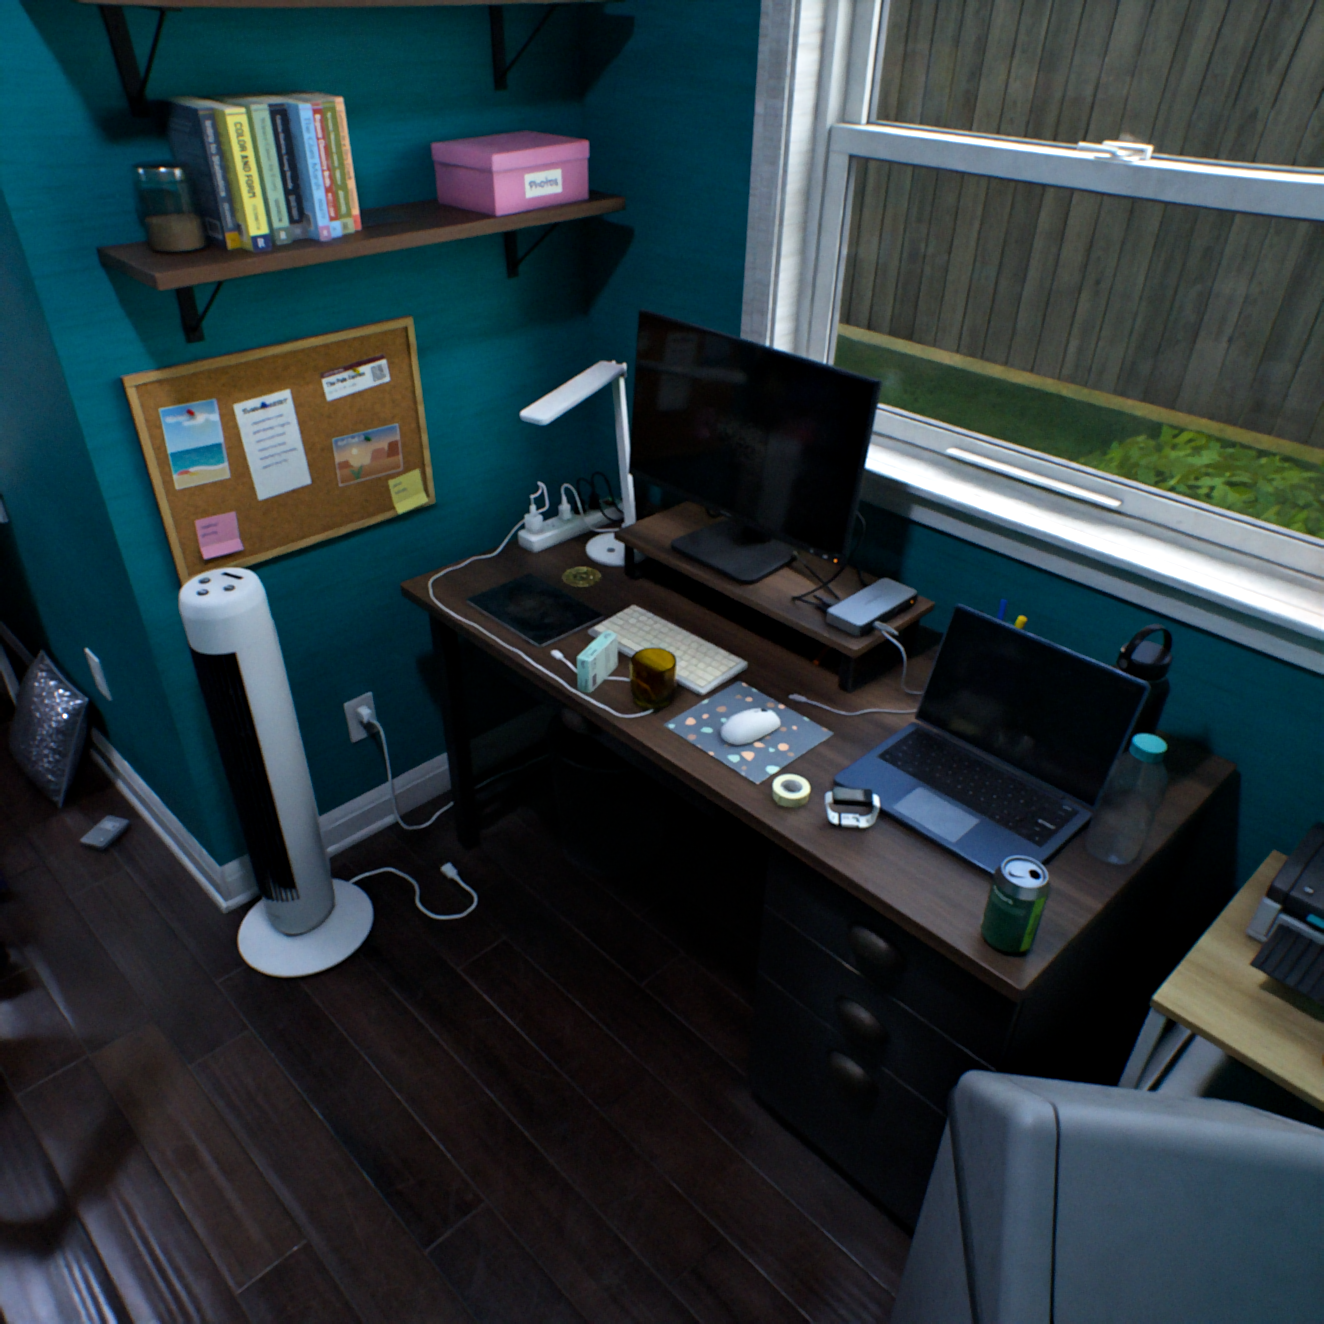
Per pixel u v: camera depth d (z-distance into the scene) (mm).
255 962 2244
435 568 2402
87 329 1705
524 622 1999
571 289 2339
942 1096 1557
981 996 1412
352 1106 1986
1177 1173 1026
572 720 1860
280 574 2134
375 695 2440
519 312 2268
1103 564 1714
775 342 2041
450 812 2656
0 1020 2140
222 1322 1680
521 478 2467
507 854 2534
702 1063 2066
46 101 1551
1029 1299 1025
